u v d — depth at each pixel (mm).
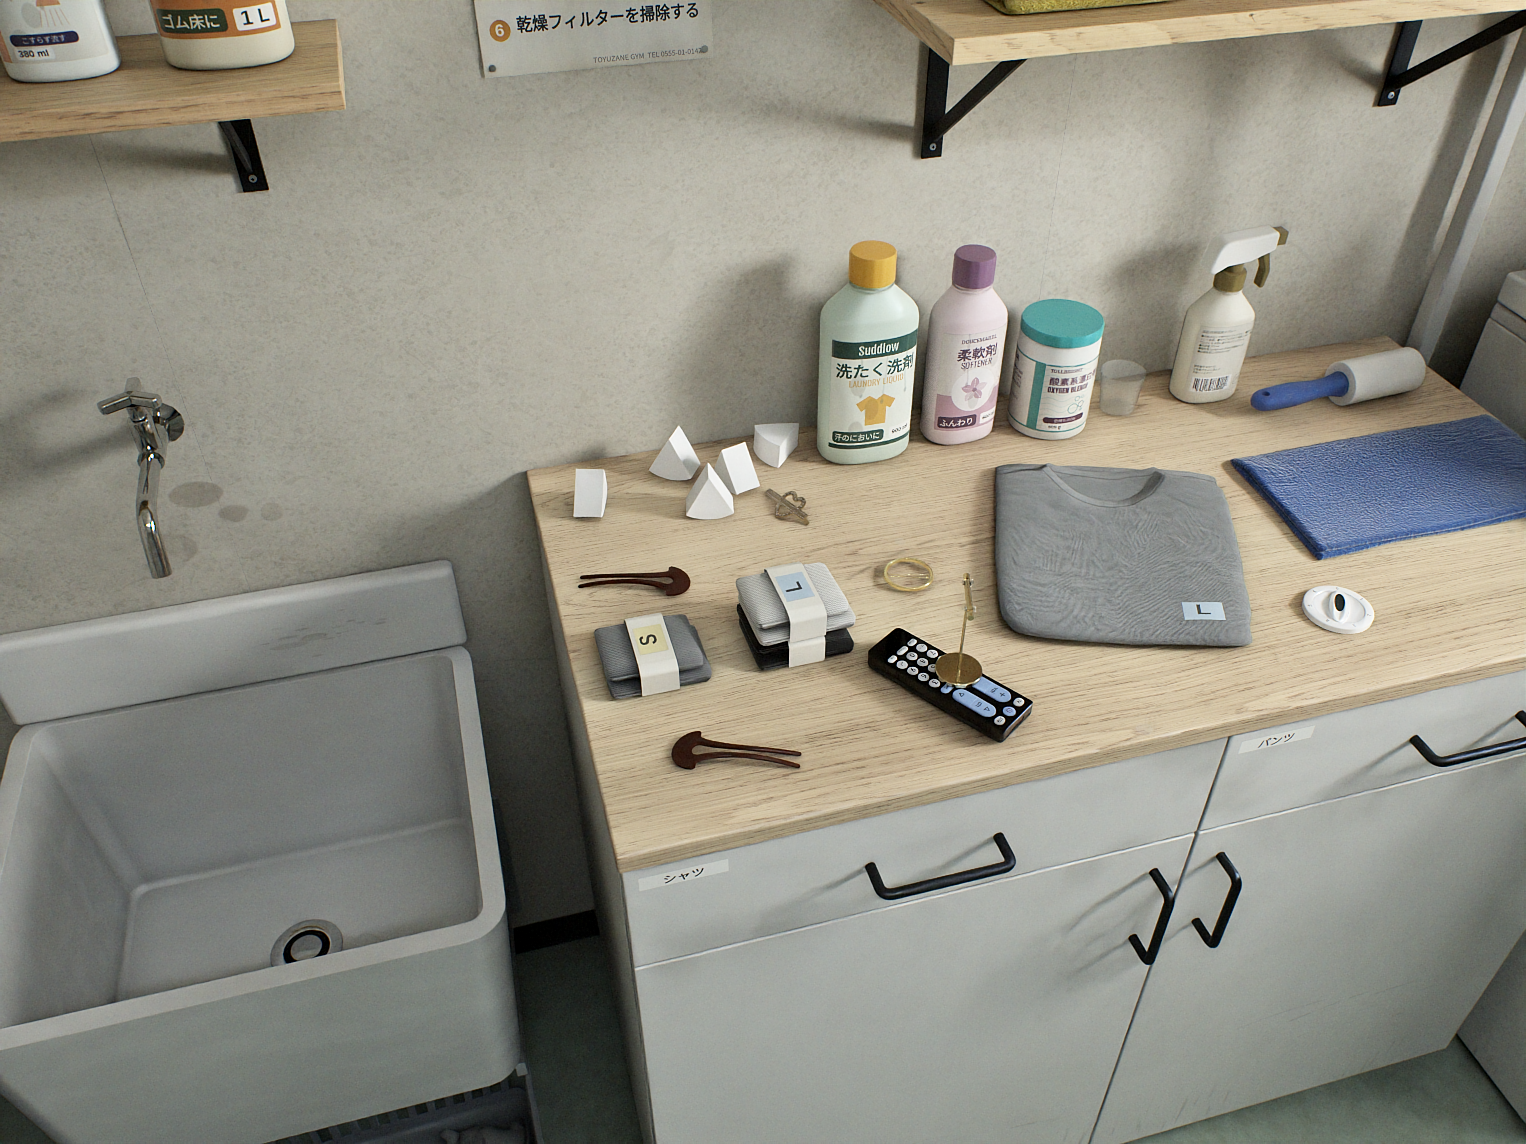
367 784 1562
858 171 1271
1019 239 1372
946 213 1328
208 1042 1173
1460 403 1479
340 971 1153
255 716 1458
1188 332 1435
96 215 1101
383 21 1066
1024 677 1130
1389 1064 1712
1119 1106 1553
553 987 1880
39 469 1234
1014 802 1083
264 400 1252
